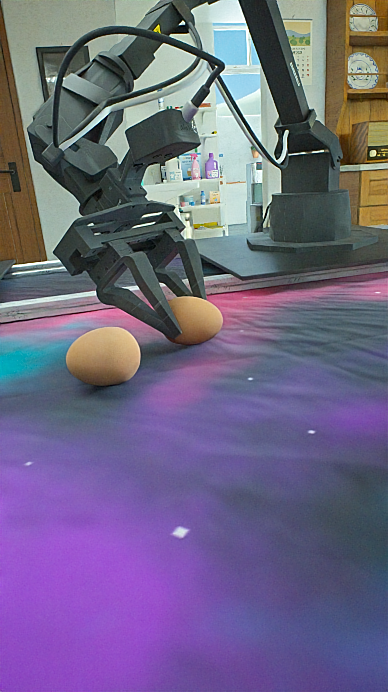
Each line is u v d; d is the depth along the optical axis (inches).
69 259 13.58
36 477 9.21
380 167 93.84
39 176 94.43
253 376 13.01
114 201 14.85
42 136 14.77
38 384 13.63
